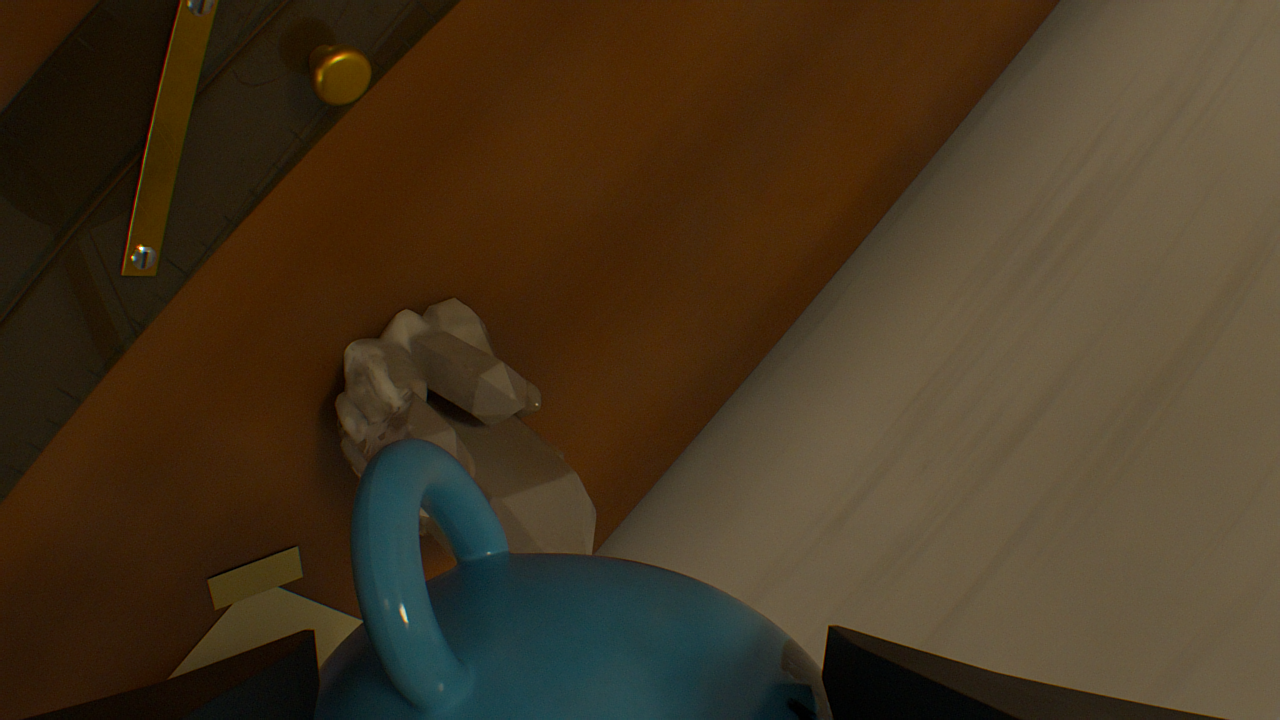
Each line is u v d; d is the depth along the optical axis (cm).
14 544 30.3
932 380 44.7
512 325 37.8
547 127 33.9
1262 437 36.5
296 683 15.1
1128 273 41.7
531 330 38.5
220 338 31.1
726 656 16.4
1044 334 42.8
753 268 43.7
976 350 44.2
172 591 35.2
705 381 46.0
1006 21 44.6
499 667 15.6
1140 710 11.2
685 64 35.7
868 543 43.6
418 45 29.7
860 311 47.7
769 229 43.0
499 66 31.6
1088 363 41.4
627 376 42.9
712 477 48.5
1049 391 41.8
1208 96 42.3
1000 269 44.9
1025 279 44.1
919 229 47.6
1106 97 45.0
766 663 16.8
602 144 35.6
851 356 47.1
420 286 34.5
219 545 35.4
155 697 12.0
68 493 30.6
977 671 13.7
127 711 11.3
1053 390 41.8
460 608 16.9
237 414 33.0
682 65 35.7
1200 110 42.3
